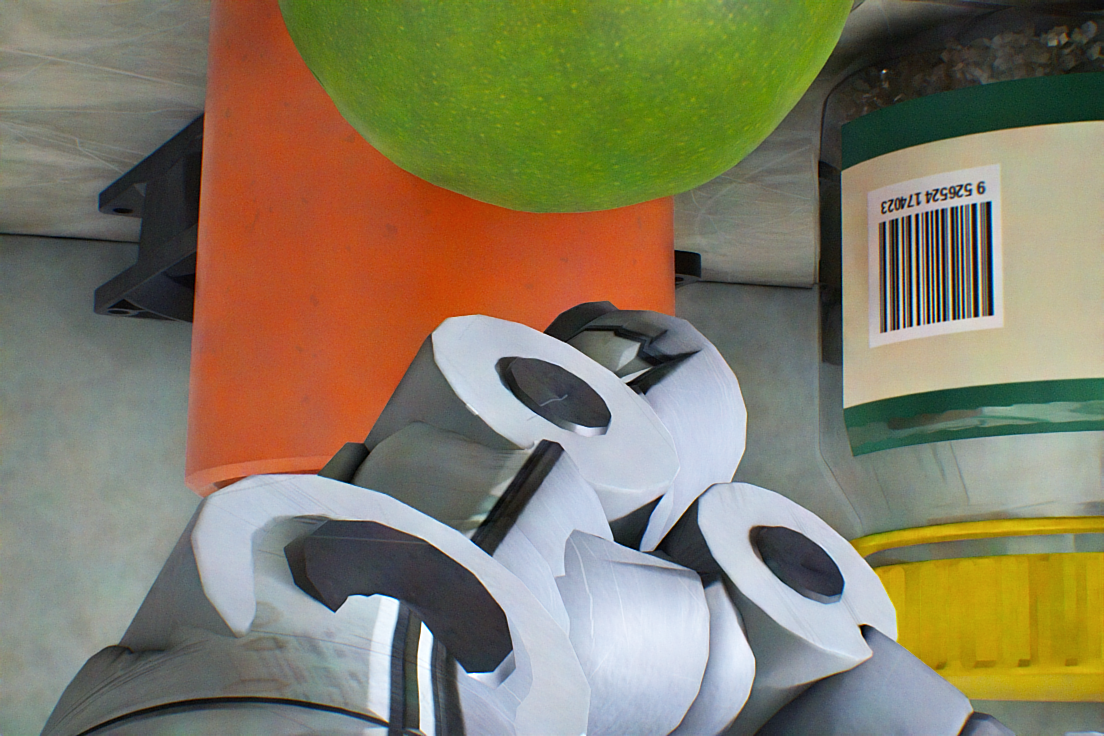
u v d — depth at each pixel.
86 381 0.539
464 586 0.124
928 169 0.377
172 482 0.540
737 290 0.581
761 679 0.149
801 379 0.581
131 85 0.429
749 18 0.240
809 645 0.147
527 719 0.119
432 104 0.245
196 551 0.116
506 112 0.244
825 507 0.577
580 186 0.254
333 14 0.246
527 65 0.239
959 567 0.367
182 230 0.451
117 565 0.534
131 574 0.534
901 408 0.375
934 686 0.151
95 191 0.503
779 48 0.246
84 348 0.540
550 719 0.120
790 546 0.154
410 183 0.331
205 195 0.354
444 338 0.155
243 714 0.102
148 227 0.471
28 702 0.524
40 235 0.543
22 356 0.537
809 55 0.253
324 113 0.335
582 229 0.337
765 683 0.149
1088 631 0.355
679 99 0.243
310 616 0.115
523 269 0.331
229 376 0.338
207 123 0.357
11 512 0.530
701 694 0.146
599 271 0.337
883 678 0.149
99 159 0.478
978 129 0.372
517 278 0.330
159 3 0.385
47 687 0.526
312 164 0.335
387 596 0.120
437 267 0.328
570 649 0.126
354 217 0.331
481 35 0.237
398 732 0.102
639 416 0.160
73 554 0.532
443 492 0.142
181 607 0.115
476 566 0.128
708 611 0.146
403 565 0.122
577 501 0.146
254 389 0.334
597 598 0.140
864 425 0.383
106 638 0.530
